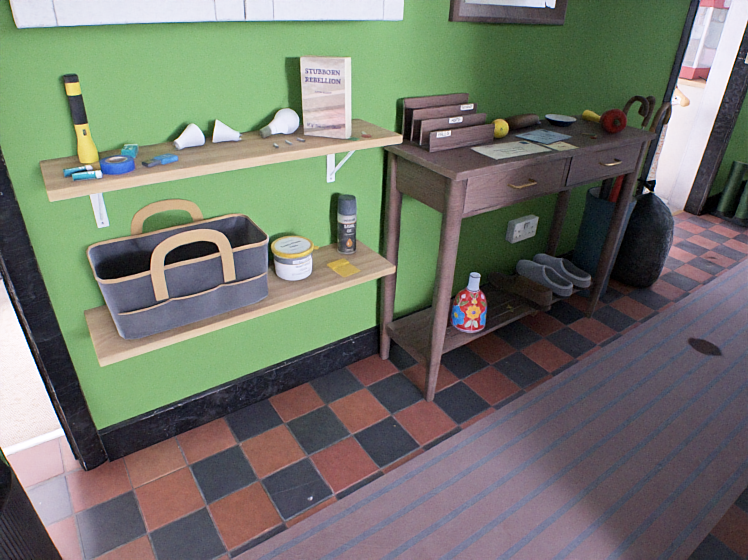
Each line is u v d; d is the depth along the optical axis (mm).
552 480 1378
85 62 944
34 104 924
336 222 1486
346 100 1125
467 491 1340
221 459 1402
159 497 1285
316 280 1321
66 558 1124
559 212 2073
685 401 1668
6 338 1817
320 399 1628
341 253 1455
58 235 1055
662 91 2246
